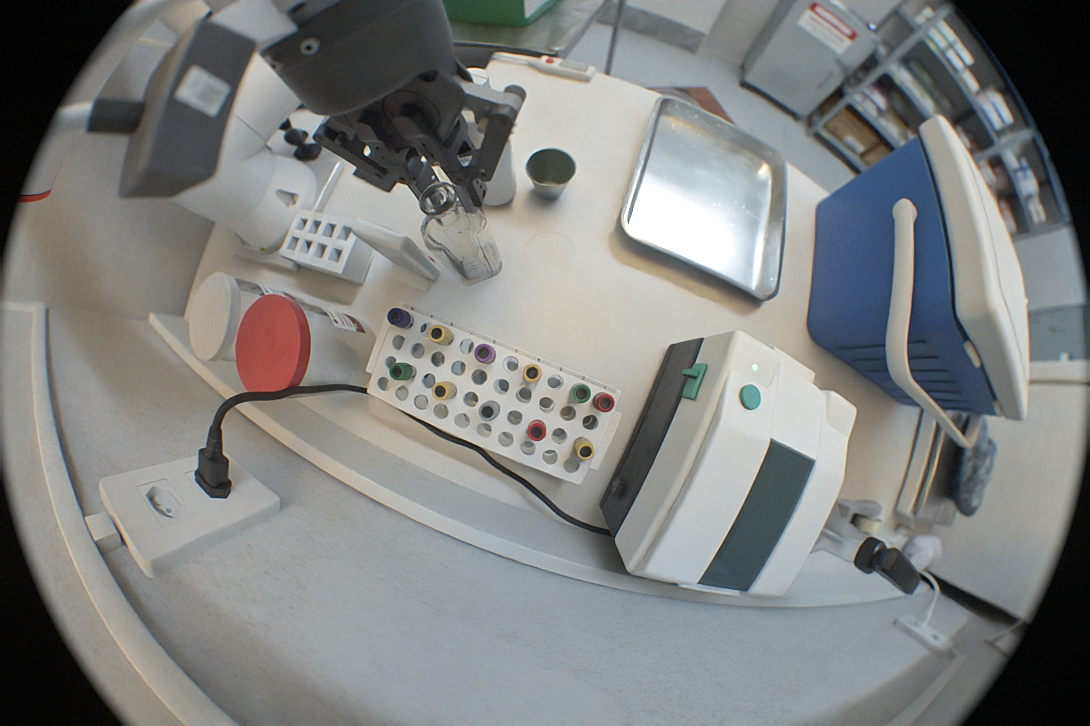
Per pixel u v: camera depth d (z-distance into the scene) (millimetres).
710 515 181
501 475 331
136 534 55
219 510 120
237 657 56
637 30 1220
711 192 332
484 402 257
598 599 232
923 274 143
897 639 133
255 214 251
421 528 249
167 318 282
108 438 80
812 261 333
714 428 184
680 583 186
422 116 113
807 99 1014
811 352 331
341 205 334
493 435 273
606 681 136
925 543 266
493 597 197
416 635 134
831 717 68
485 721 90
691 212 332
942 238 114
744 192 332
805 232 333
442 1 343
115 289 173
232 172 186
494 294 332
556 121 334
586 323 332
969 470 202
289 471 224
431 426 325
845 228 264
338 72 63
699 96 1090
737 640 191
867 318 223
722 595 249
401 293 332
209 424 200
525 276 332
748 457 181
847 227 260
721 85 1245
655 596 256
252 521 140
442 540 245
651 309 332
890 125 717
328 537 178
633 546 205
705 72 1246
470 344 309
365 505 242
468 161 158
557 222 333
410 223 333
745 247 332
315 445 257
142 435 116
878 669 97
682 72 1246
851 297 249
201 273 334
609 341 332
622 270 332
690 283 332
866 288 225
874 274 213
